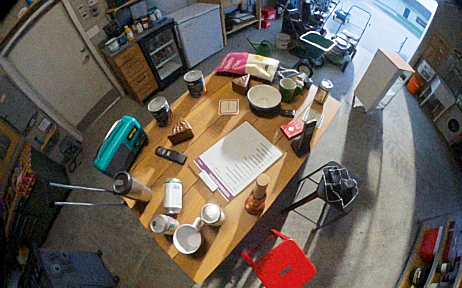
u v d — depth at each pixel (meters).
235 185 0.650
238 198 0.637
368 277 1.232
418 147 1.687
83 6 0.705
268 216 1.531
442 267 0.588
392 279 1.164
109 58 1.368
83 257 1.166
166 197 0.585
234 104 0.785
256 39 2.540
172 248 0.584
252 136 0.717
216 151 0.701
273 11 2.634
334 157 1.692
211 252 0.575
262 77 0.795
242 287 1.326
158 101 0.686
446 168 1.519
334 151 1.716
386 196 1.501
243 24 2.395
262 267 0.803
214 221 0.494
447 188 1.401
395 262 1.230
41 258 0.635
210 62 2.316
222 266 1.399
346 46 1.965
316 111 0.756
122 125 0.599
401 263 1.208
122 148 0.608
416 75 1.862
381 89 1.417
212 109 0.784
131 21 1.404
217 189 0.649
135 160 0.715
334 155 1.700
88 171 1.797
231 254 1.433
